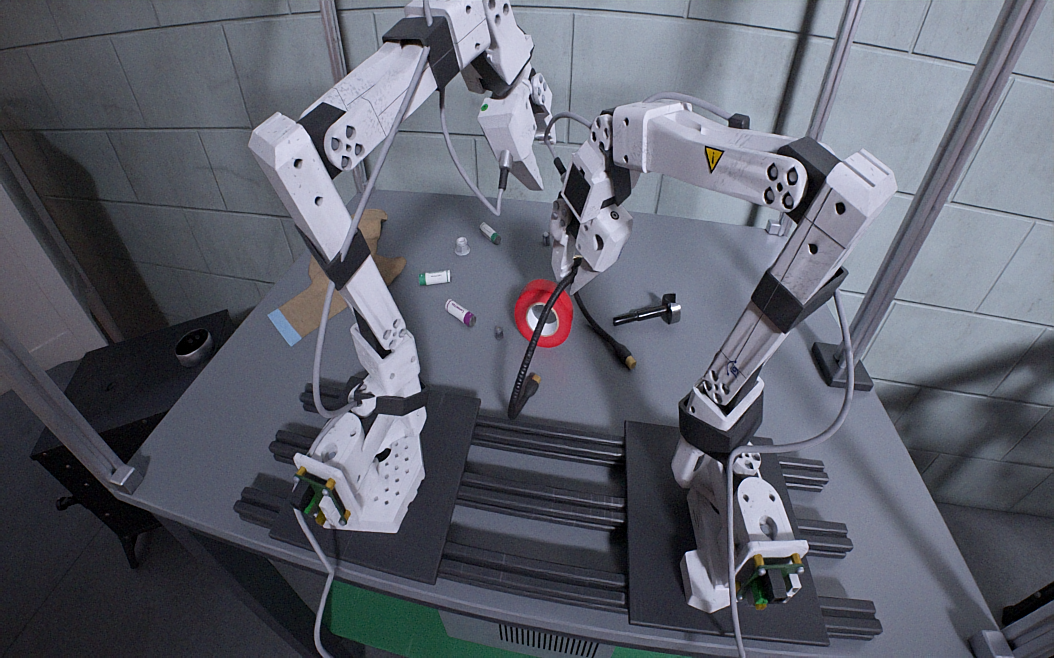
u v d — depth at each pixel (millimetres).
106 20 799
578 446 380
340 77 675
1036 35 508
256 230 1061
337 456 275
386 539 309
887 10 548
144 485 354
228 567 456
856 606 274
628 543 311
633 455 366
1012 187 626
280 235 1053
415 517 323
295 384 452
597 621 295
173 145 959
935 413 931
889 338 849
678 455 309
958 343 815
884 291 396
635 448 371
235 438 398
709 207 787
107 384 842
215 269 1185
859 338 433
